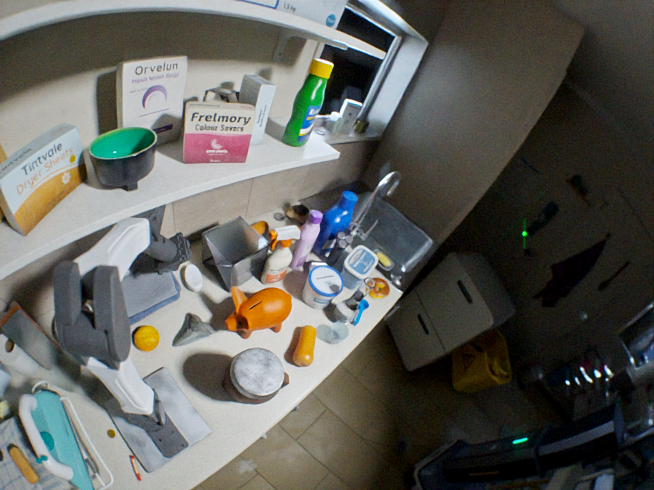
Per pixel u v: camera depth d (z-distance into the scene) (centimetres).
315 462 115.2
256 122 50.4
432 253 129.5
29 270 36.1
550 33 50.3
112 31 23.2
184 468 39.6
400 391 163.2
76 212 27.2
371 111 127.9
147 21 26.6
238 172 45.8
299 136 57.7
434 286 156.8
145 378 50.6
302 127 56.3
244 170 46.8
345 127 110.9
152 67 30.2
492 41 72.0
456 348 147.1
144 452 37.3
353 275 87.8
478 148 102.8
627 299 110.8
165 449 39.6
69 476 18.2
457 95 97.5
